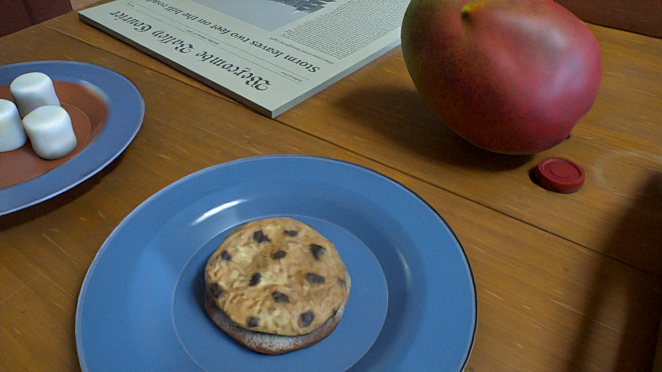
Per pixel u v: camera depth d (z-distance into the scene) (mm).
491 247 296
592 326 255
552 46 290
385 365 220
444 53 311
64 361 242
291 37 493
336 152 365
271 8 547
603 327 255
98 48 494
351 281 269
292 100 405
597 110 406
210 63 450
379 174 315
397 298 255
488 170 349
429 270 257
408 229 279
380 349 232
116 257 265
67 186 307
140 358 221
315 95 425
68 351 246
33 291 273
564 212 317
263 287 239
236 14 535
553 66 291
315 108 410
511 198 327
